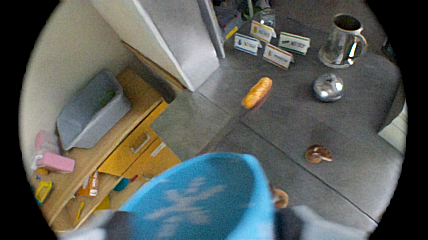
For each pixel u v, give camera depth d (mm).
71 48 780
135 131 831
